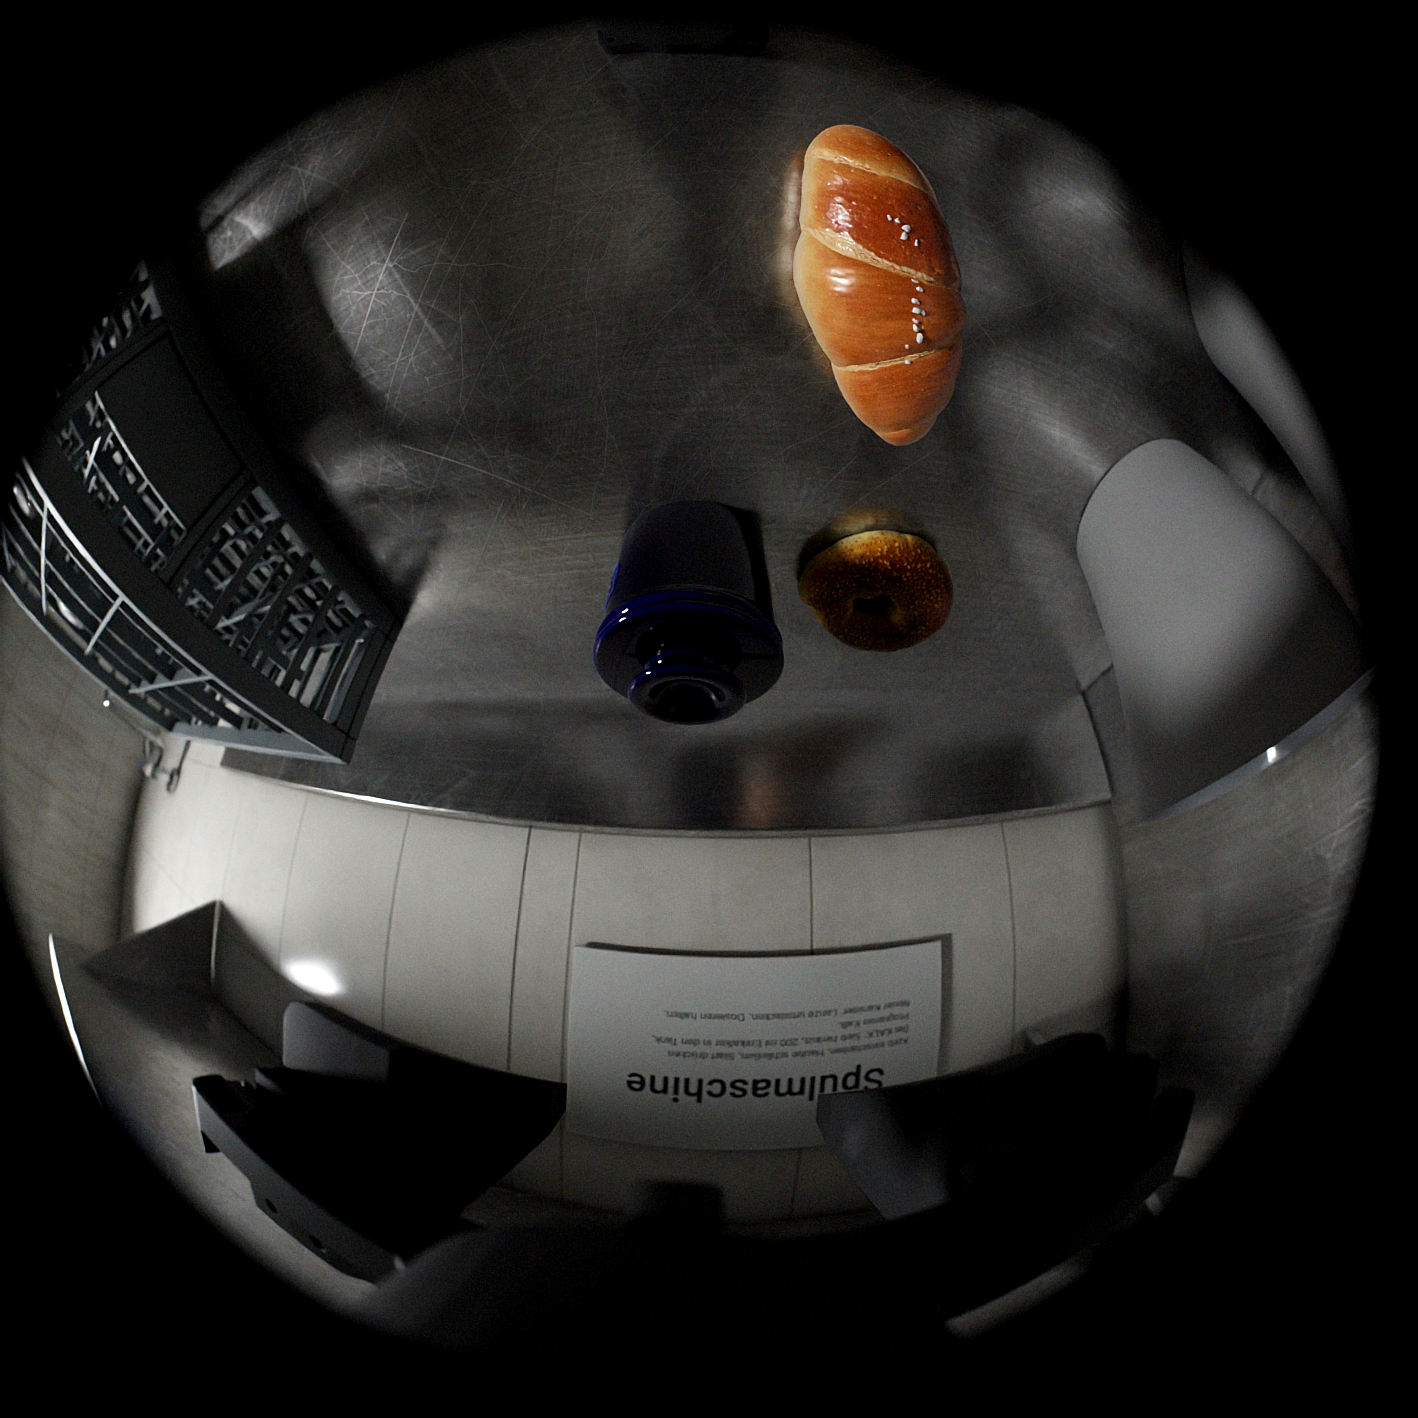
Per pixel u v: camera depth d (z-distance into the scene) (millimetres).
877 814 310
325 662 359
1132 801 247
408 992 281
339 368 113
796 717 359
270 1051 214
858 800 317
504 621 302
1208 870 129
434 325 109
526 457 180
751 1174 189
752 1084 230
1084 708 325
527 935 310
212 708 226
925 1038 227
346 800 385
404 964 295
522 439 171
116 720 368
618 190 67
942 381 96
